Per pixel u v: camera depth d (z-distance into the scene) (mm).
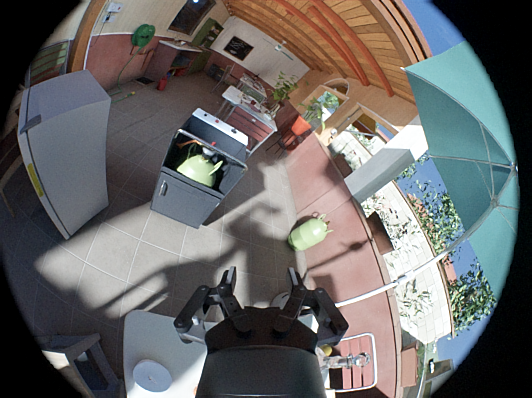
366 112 2154
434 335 881
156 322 272
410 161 1356
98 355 242
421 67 375
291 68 4681
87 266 580
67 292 374
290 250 1939
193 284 1032
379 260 1205
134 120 1479
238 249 1484
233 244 1483
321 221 1788
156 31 1322
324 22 1172
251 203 1998
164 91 2253
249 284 1322
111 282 654
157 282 874
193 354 267
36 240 308
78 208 565
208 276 1146
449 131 551
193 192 939
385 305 942
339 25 997
